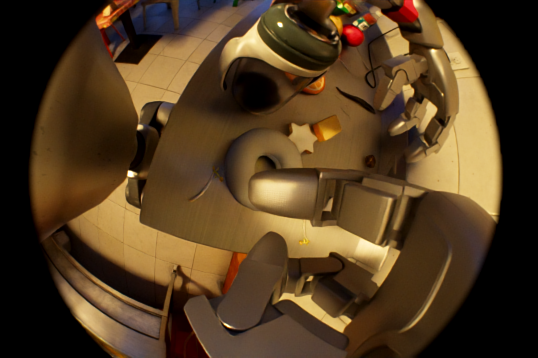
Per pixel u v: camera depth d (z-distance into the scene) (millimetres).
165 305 506
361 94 267
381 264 197
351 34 210
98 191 100
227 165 147
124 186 782
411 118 128
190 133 156
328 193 73
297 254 213
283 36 64
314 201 60
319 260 80
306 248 219
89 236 582
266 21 61
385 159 270
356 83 262
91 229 605
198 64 933
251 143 150
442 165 137
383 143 283
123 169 163
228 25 975
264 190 65
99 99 66
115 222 737
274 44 71
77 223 511
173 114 147
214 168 166
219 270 1056
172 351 372
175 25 724
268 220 194
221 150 170
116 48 534
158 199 145
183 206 156
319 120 219
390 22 206
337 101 235
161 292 852
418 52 51
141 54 701
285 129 198
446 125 65
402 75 77
